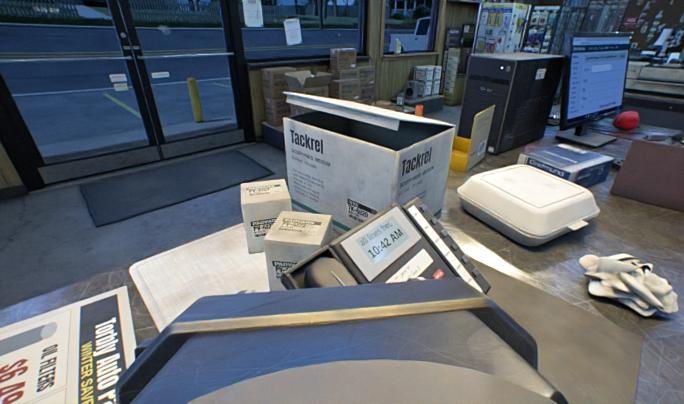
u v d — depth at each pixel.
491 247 0.654
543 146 1.215
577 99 1.146
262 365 0.070
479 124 0.938
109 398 0.369
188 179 3.160
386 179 0.549
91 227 2.418
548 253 0.642
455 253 0.514
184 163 3.488
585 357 0.437
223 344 0.080
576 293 0.547
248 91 3.875
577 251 0.650
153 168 3.350
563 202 0.652
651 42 6.759
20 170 2.776
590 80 1.175
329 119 0.769
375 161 0.551
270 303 0.100
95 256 2.132
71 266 2.042
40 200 2.739
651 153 0.798
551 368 0.422
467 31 6.110
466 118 1.150
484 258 0.623
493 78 1.032
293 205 0.759
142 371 0.087
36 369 0.398
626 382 0.409
